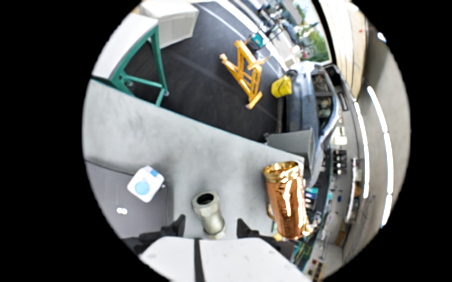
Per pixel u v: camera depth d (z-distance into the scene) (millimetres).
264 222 253
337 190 2375
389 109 527
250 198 222
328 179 2850
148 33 130
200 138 157
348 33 700
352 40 714
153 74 587
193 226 115
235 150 208
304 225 150
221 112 1129
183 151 134
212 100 1055
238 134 1278
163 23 365
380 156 832
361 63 793
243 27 1715
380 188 629
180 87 796
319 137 1342
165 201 87
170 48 673
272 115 1956
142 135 91
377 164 910
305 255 1268
